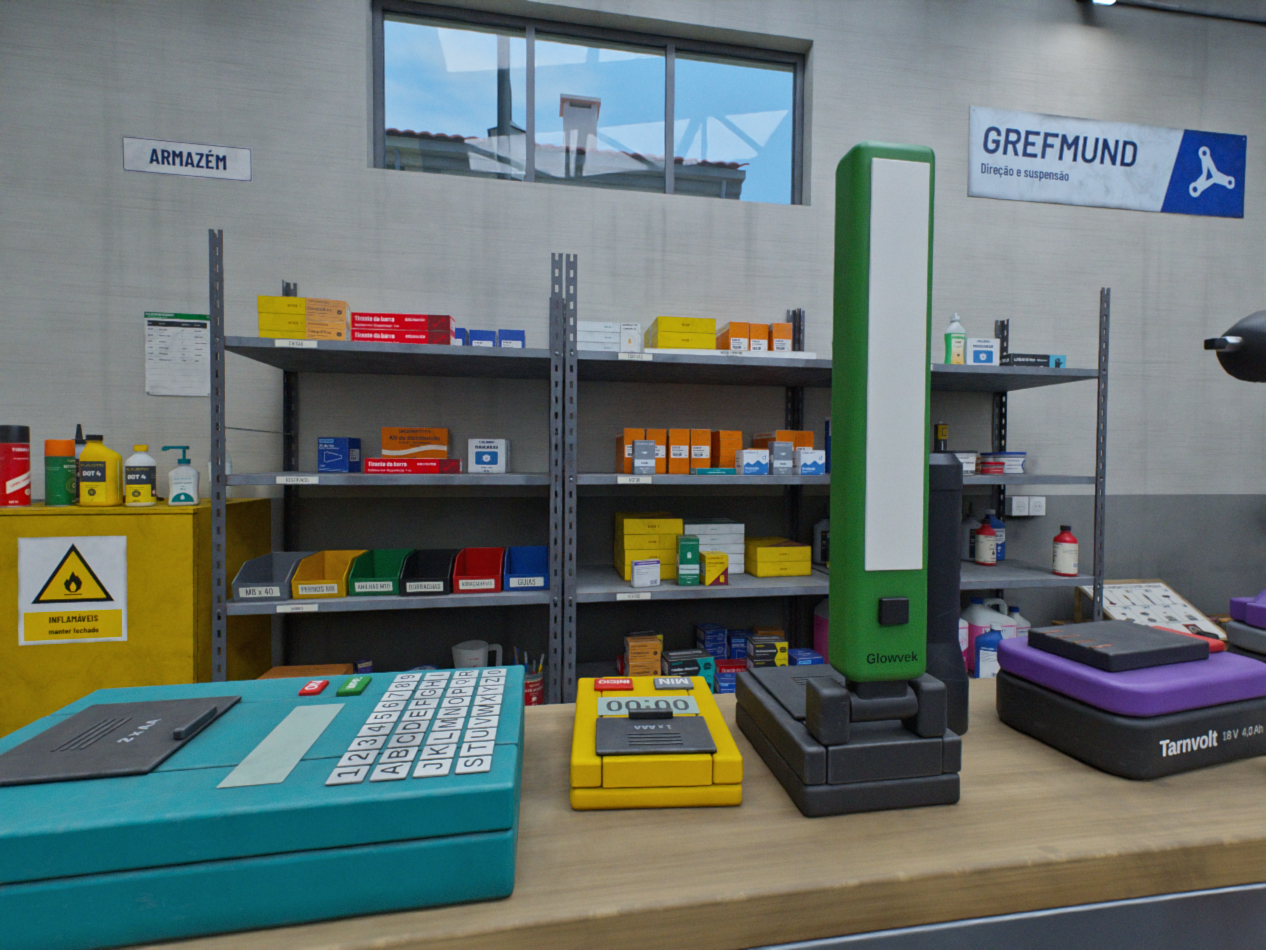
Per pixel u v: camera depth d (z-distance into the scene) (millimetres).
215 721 229
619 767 232
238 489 2016
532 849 210
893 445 227
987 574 2089
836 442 238
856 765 231
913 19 2404
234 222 1997
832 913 195
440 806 181
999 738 298
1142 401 2631
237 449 2012
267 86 2006
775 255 2326
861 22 2367
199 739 214
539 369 1929
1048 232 2532
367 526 2088
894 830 223
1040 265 2529
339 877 177
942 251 2449
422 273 2102
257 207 2008
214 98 1980
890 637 229
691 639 2300
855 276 226
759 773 262
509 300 2155
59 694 1542
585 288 2202
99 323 1936
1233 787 256
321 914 176
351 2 2045
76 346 1927
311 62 2027
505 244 2149
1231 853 221
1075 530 2586
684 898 188
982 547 2268
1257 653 352
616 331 1974
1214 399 2695
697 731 253
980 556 2274
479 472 1987
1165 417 2653
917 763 236
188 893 170
